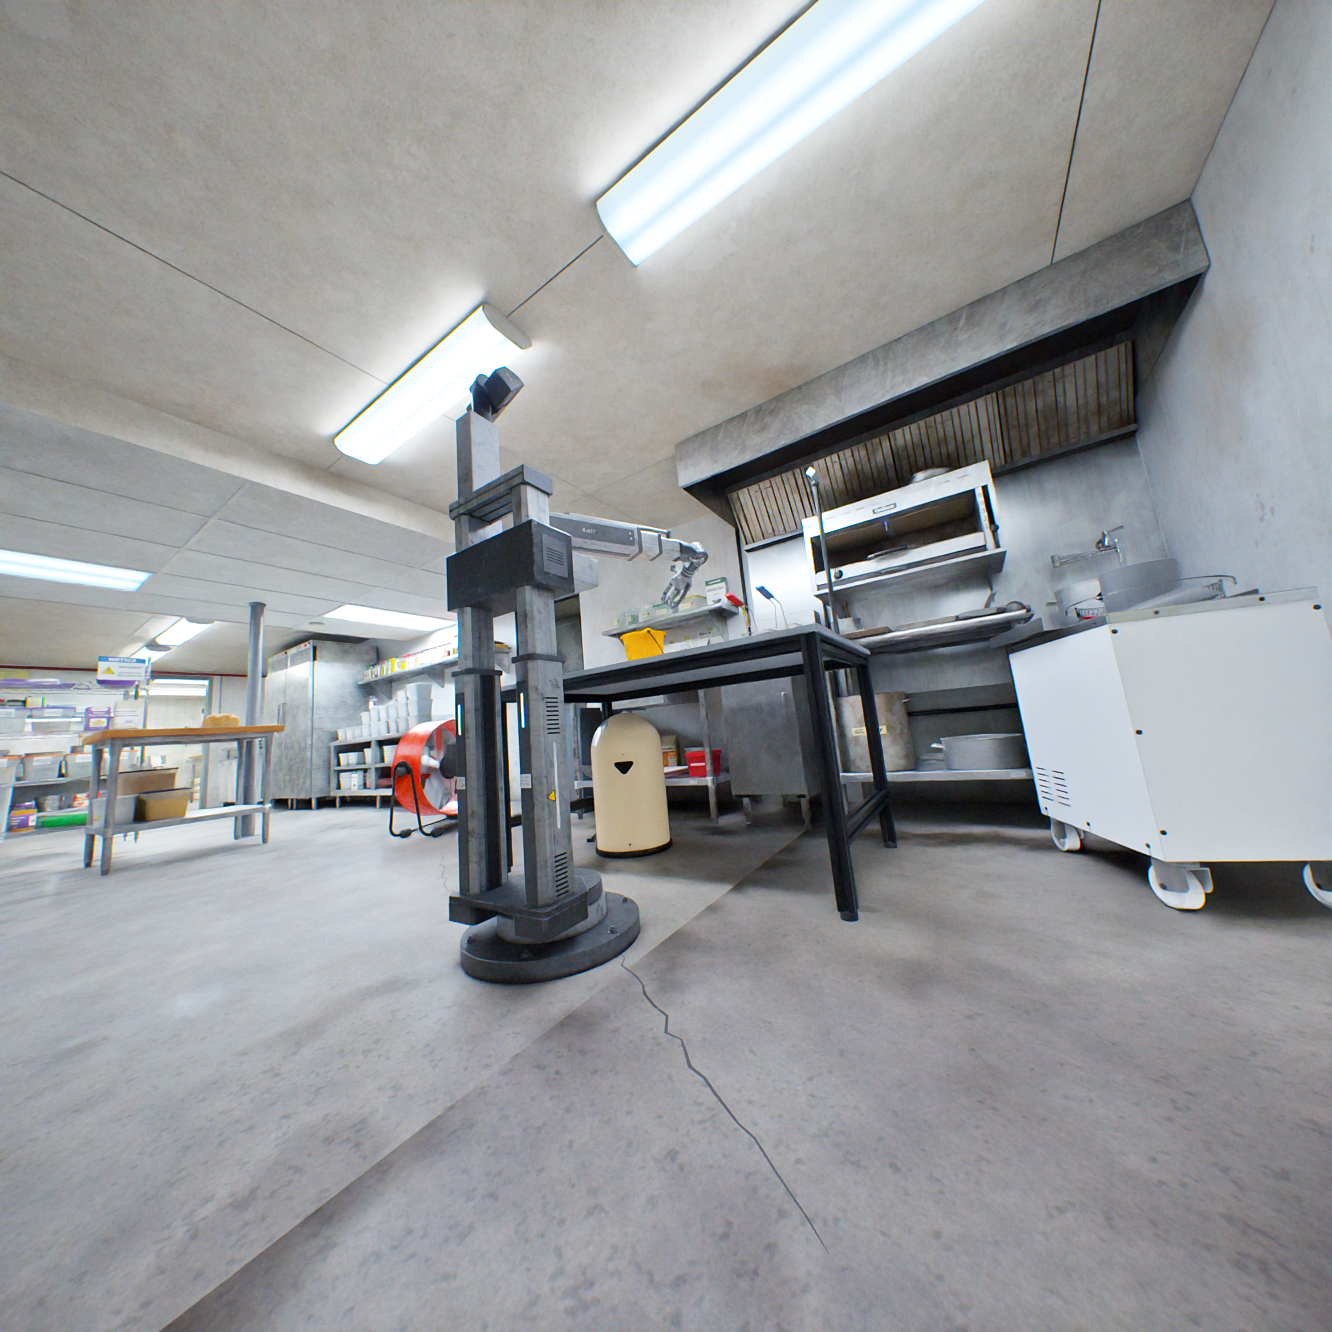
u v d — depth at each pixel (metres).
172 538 2.867
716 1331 0.420
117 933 1.679
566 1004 0.964
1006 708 2.521
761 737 2.385
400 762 2.993
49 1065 0.917
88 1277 0.516
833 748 1.309
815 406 2.261
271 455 2.439
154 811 3.072
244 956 1.366
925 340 2.014
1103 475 2.373
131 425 2.022
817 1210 0.515
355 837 3.288
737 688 2.479
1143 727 1.135
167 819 3.079
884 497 2.529
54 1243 0.558
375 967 1.215
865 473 2.838
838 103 1.208
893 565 2.478
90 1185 0.634
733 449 2.491
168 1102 0.782
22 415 1.822
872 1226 0.494
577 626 6.447
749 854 1.946
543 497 1.307
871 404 2.117
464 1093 0.740
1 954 1.572
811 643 1.338
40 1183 0.645
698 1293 0.449
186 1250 0.535
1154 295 1.907
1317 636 1.063
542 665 1.190
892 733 2.210
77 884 2.575
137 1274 0.514
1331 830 1.020
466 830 1.245
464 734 1.283
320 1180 0.609
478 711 1.307
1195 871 1.110
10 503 2.371
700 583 3.633
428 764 3.085
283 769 5.775
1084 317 1.728
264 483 2.393
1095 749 1.300
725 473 3.052
